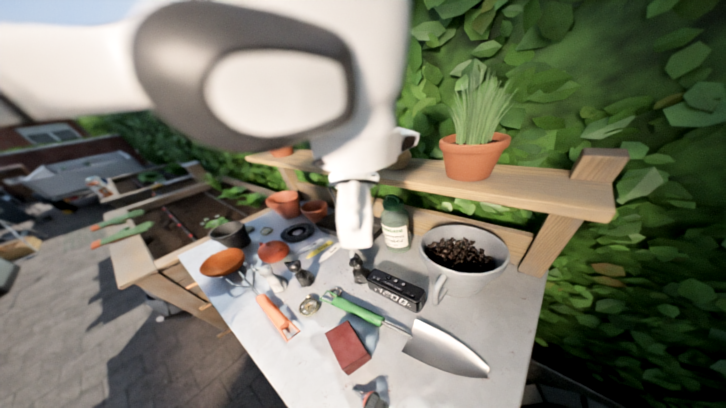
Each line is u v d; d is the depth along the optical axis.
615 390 0.792
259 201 1.253
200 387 1.001
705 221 0.396
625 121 0.359
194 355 1.139
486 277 0.357
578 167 0.307
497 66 0.409
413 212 0.613
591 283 0.610
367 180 0.249
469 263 0.458
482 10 0.369
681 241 0.404
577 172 0.312
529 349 0.361
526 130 0.465
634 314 0.571
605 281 0.550
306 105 0.119
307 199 0.993
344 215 0.205
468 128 0.310
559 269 0.624
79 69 0.139
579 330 0.754
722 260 0.401
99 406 0.988
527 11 0.355
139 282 0.761
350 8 0.111
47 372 1.166
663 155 0.356
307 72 0.107
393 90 0.159
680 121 0.318
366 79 0.141
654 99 0.340
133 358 1.170
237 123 0.109
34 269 2.121
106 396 1.021
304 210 0.804
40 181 2.827
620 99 0.361
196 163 1.730
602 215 0.248
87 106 0.152
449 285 0.419
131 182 2.247
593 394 0.802
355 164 0.202
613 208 0.247
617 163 0.280
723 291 0.447
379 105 0.164
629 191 0.403
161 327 1.322
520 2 0.356
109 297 1.621
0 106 0.129
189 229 1.117
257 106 0.108
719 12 0.269
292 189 0.973
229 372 1.041
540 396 0.788
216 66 0.089
